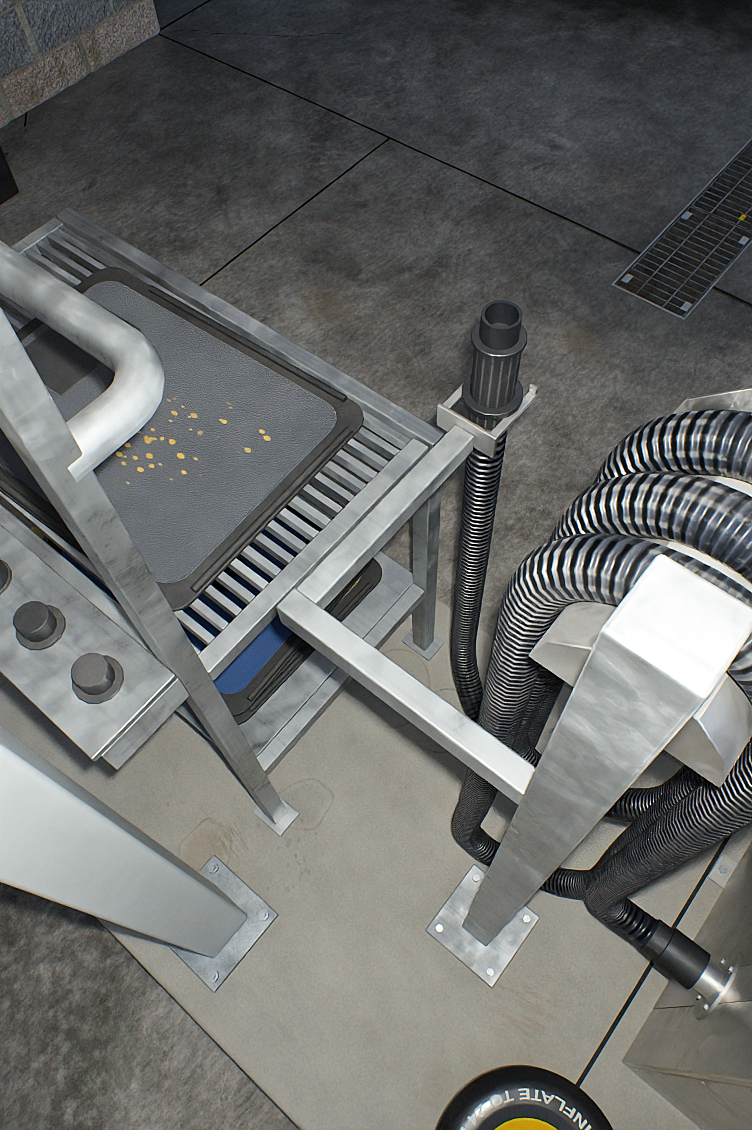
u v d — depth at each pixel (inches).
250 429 48.67
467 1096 54.15
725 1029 42.39
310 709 59.29
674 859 32.95
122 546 29.76
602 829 65.62
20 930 67.88
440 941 61.70
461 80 127.26
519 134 119.72
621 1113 56.01
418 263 106.59
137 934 63.05
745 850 64.34
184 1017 64.21
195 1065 62.53
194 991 60.91
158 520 45.68
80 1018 64.43
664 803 37.18
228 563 44.39
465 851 65.20
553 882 59.19
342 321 101.79
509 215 110.74
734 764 25.22
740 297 101.45
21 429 23.02
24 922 68.18
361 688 72.47
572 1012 59.24
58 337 53.11
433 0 139.87
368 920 62.93
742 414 23.48
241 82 129.42
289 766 69.22
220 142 121.57
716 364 96.06
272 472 47.02
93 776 69.43
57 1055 63.19
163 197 115.56
